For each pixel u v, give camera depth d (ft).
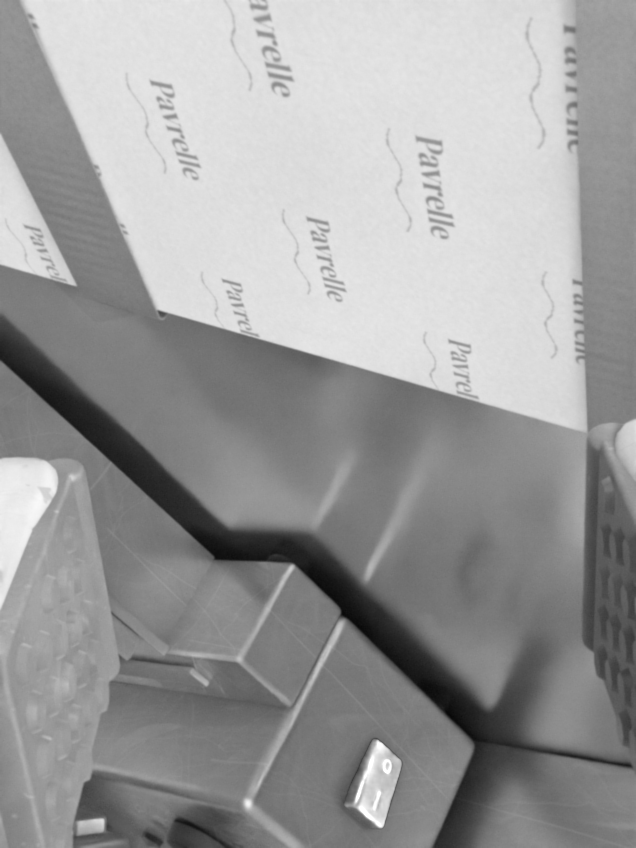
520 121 0.868
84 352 1.713
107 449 1.935
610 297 0.961
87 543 0.378
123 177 1.132
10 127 1.146
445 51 0.850
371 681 1.966
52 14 1.004
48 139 1.134
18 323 1.734
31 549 0.336
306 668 1.883
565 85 0.827
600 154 0.855
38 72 1.065
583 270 0.951
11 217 1.275
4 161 1.200
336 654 1.922
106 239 1.220
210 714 1.977
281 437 1.649
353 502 1.702
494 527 1.581
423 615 1.890
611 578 0.349
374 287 1.090
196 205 1.115
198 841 2.020
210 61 0.962
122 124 1.072
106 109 1.066
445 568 1.733
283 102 0.960
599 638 0.385
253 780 1.824
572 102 0.835
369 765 1.933
